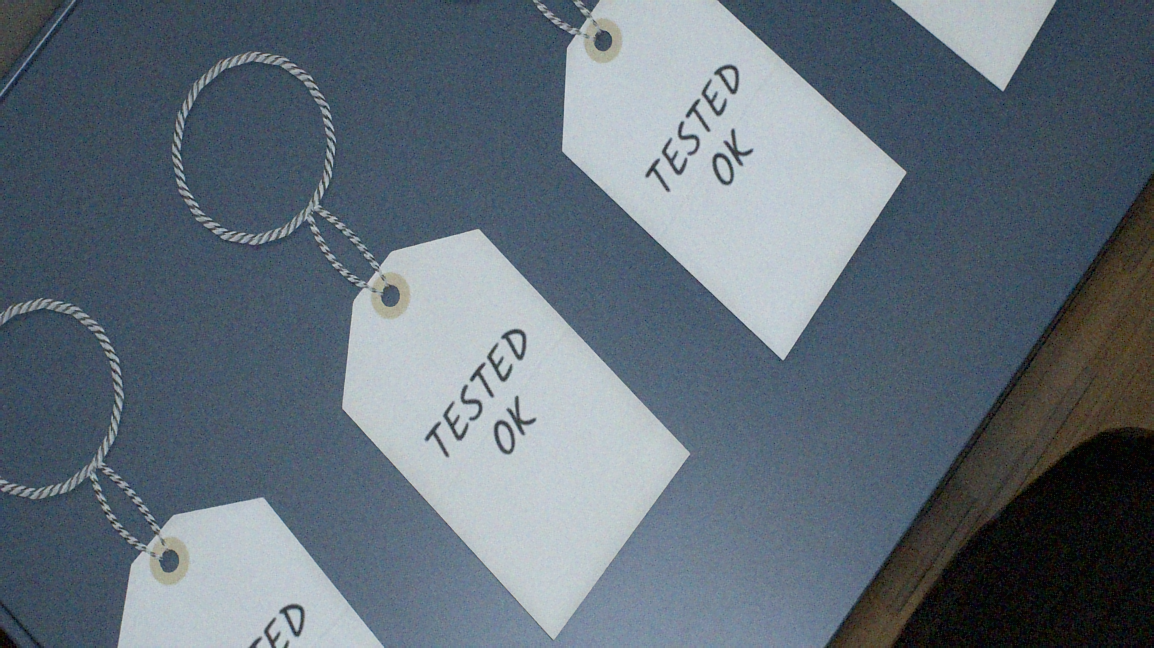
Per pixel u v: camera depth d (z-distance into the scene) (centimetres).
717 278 37.4
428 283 37.4
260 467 37.0
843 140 37.7
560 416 37.0
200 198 37.8
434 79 38.1
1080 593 50.2
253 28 38.3
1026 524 52.0
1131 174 37.8
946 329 37.4
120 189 37.8
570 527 36.7
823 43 38.2
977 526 57.9
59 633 36.6
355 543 36.8
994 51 38.0
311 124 38.0
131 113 38.1
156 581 36.6
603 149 37.8
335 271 37.6
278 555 36.6
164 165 37.9
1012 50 38.0
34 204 37.8
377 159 37.9
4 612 36.7
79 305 37.5
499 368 37.1
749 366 37.3
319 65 38.2
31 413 37.2
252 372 37.3
